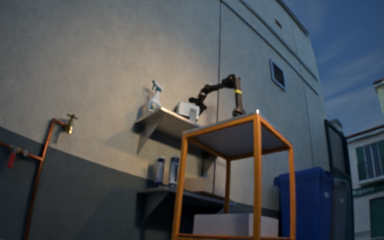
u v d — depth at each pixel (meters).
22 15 1.308
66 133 1.341
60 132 1.318
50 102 1.323
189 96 2.111
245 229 1.005
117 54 1.742
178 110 1.689
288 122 3.272
